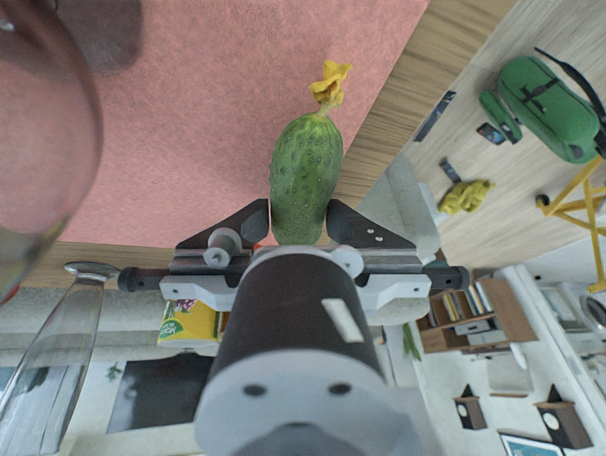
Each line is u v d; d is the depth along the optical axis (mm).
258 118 157
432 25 123
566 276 3298
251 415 61
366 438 68
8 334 498
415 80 146
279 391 56
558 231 2077
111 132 158
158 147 171
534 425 2426
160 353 581
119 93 138
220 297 109
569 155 761
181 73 131
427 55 135
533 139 1179
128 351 553
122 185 200
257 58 128
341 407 60
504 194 1556
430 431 58
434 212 1249
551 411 2121
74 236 261
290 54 127
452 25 124
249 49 124
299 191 153
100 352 538
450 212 1609
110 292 438
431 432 58
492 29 127
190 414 2658
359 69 136
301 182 147
